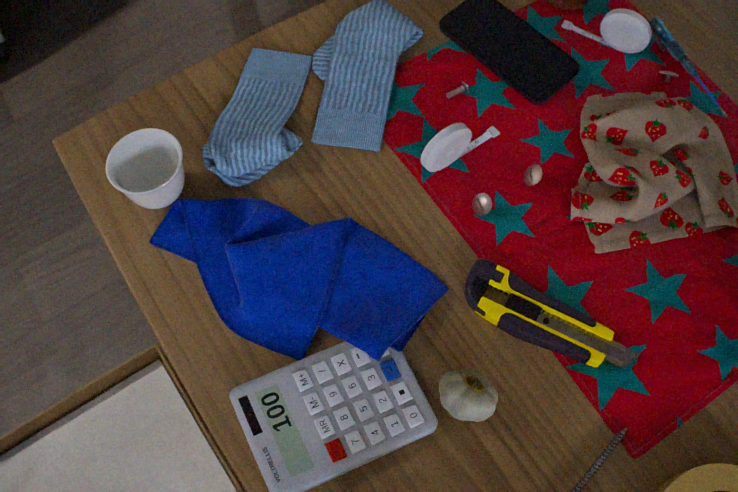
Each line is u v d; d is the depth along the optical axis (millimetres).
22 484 1135
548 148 683
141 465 1153
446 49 726
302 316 608
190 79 710
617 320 619
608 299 626
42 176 1532
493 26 720
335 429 566
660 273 636
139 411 1186
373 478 569
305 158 676
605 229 650
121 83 1626
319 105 692
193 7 1715
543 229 650
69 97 1612
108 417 1181
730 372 602
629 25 689
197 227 640
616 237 647
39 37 1685
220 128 663
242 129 665
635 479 570
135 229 647
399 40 714
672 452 578
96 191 662
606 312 621
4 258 1458
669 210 658
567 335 602
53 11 1718
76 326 1404
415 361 604
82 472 1146
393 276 622
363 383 582
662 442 581
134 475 1146
